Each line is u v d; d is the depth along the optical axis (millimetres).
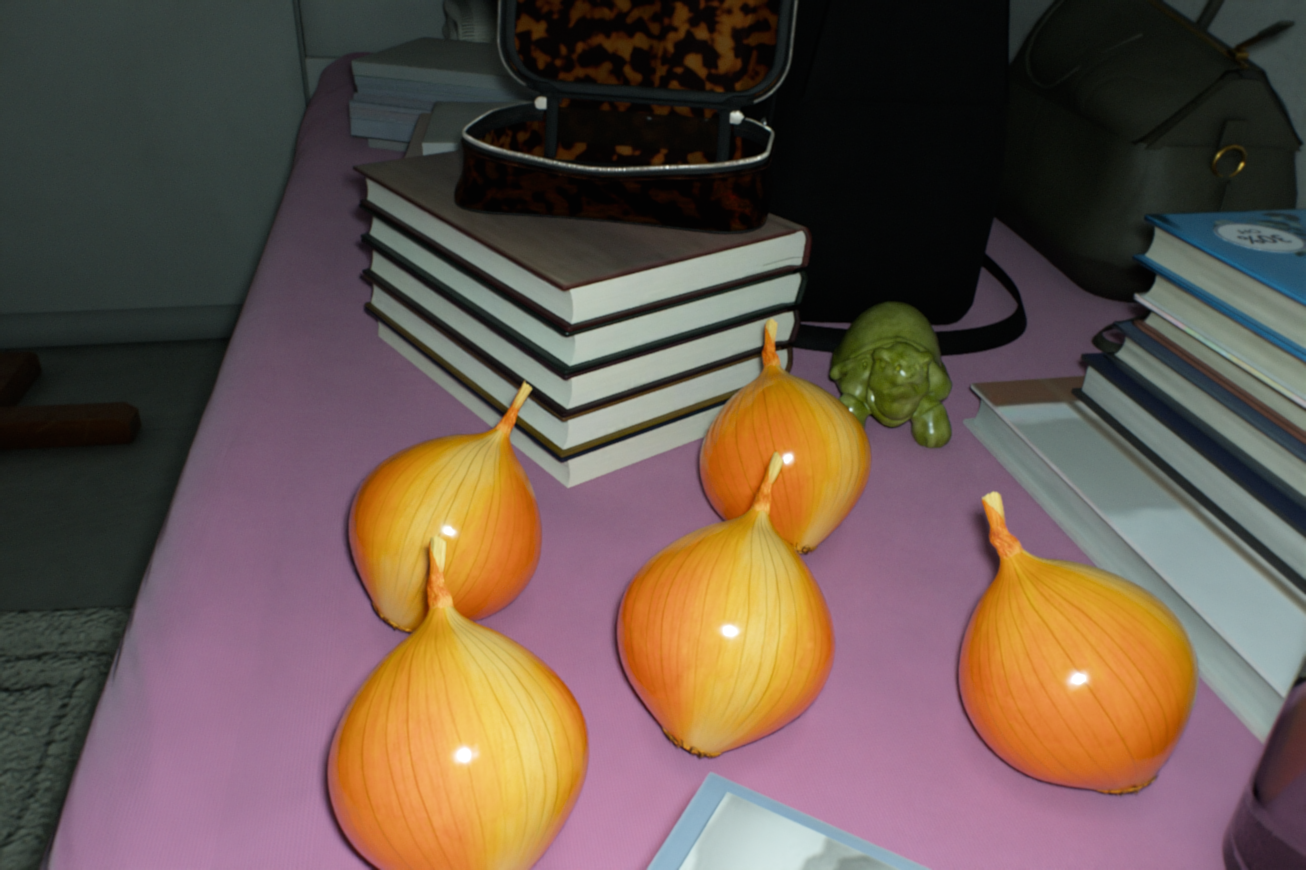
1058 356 701
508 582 415
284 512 507
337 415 594
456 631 326
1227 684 421
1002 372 676
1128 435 546
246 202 1684
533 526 426
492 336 562
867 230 697
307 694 403
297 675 412
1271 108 720
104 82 1555
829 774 378
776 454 397
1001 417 570
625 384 532
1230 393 494
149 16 1523
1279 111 749
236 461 534
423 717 297
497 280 537
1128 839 358
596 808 361
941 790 374
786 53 605
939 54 652
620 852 346
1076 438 547
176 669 403
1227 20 1045
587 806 362
